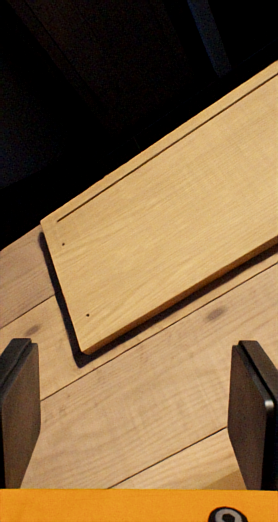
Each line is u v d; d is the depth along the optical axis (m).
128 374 0.659
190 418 0.595
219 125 0.746
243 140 0.713
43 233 0.852
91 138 2.122
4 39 2.047
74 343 0.721
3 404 0.099
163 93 1.964
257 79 0.751
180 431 0.593
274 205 0.644
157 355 0.651
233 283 0.646
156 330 0.668
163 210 0.725
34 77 2.052
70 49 1.670
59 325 0.749
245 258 0.642
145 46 1.766
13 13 1.978
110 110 1.934
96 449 0.633
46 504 0.061
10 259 0.862
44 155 1.972
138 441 0.612
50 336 0.747
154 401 0.625
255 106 0.730
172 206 0.720
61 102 2.335
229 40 1.993
